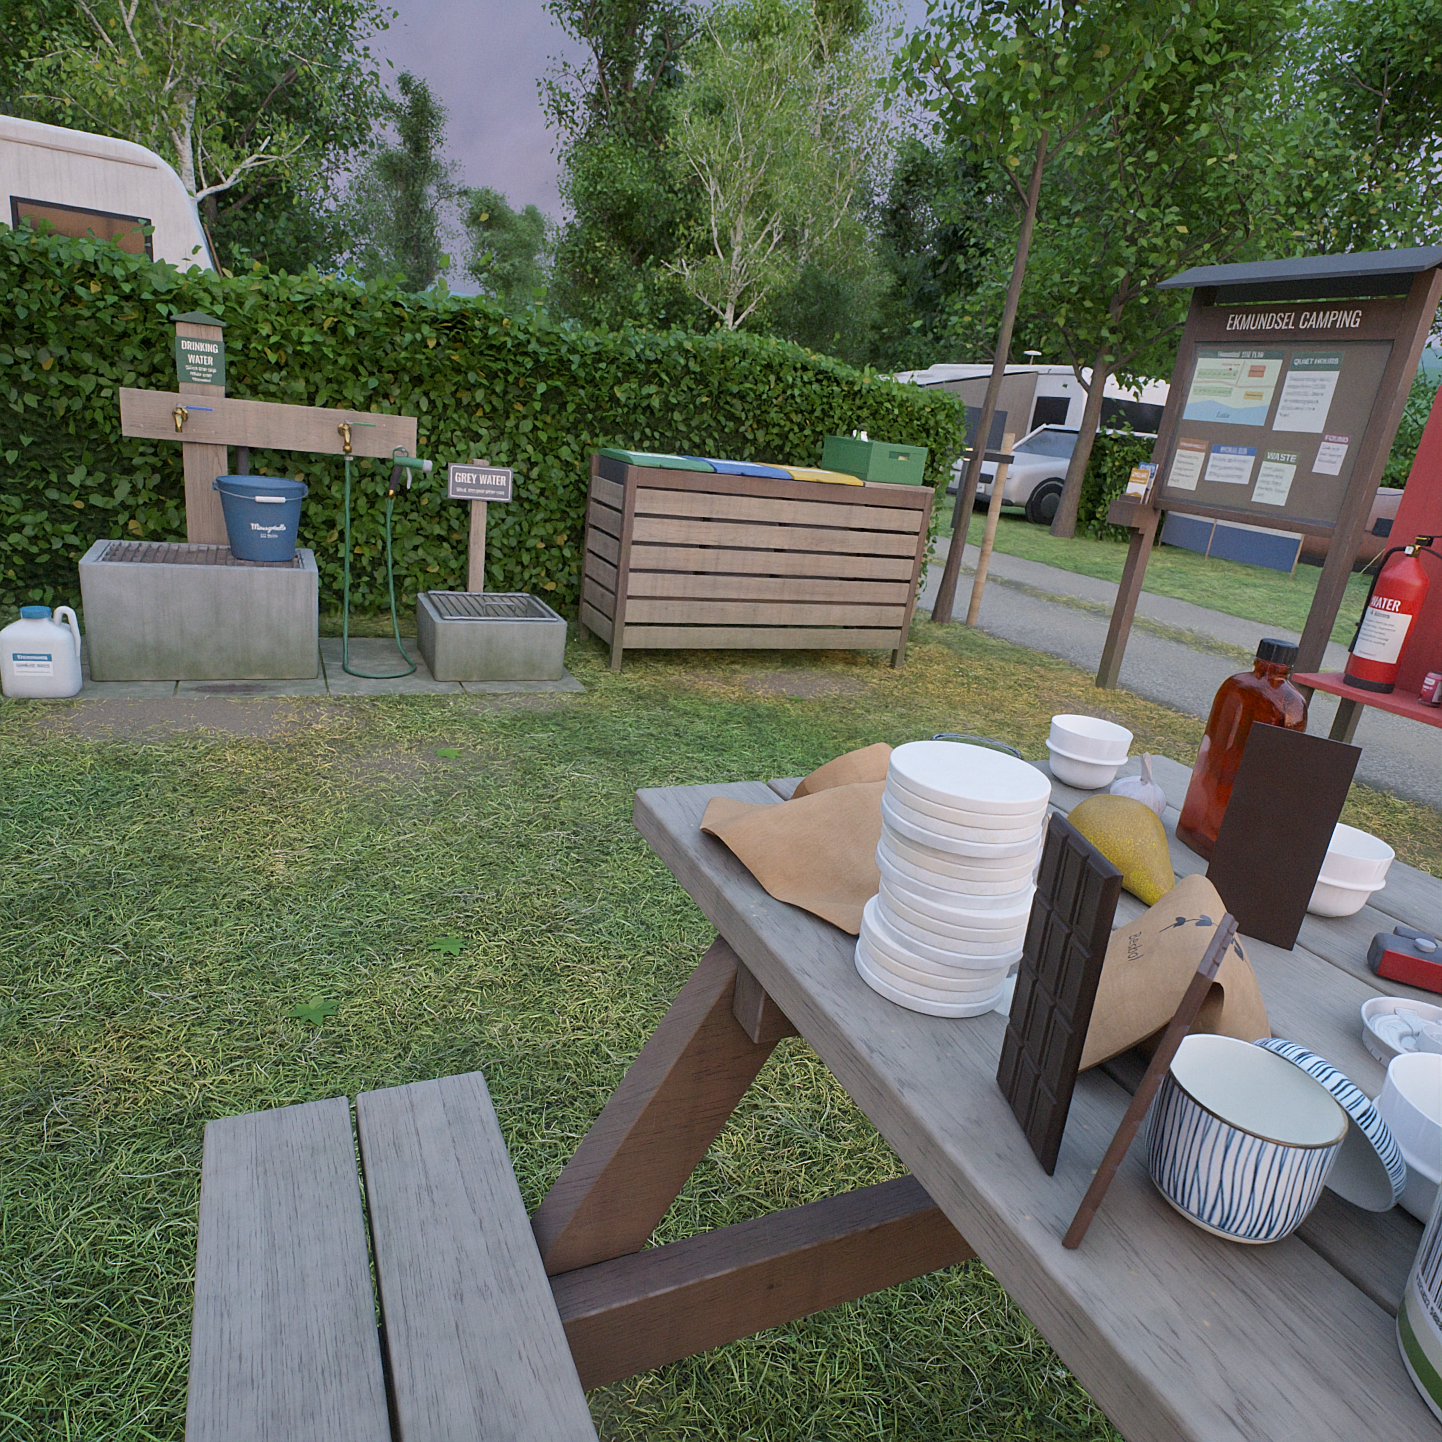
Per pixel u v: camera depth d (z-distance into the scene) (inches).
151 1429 39.64
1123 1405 15.73
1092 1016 22.43
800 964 25.62
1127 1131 16.43
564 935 79.14
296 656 131.79
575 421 167.09
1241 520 156.42
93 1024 61.79
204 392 132.57
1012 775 23.90
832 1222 34.31
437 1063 62.67
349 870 84.82
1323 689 134.06
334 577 159.96
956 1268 52.04
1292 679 138.06
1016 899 23.63
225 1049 61.12
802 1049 68.53
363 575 161.78
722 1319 32.56
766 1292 33.07
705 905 30.30
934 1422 43.79
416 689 135.07
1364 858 32.70
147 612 122.44
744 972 29.42
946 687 171.71
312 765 106.10
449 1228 30.28
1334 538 142.89
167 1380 41.26
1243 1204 17.23
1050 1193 18.80
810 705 149.62
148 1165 52.02
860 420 189.84
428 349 151.47
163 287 134.73
